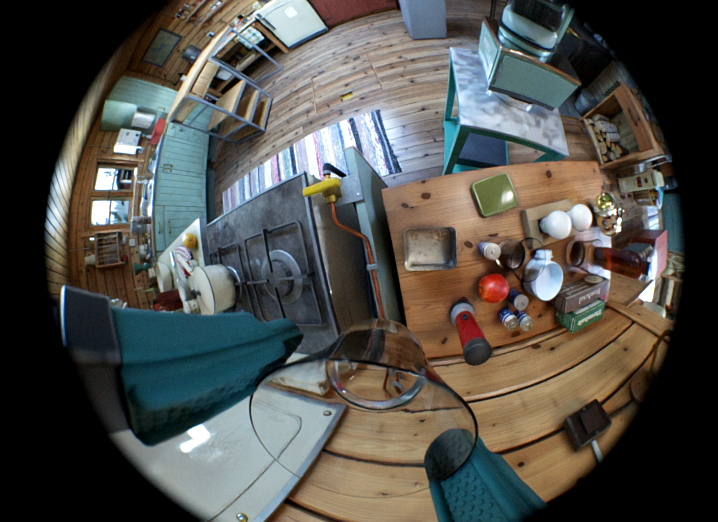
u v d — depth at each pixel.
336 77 1.214
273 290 0.442
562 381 0.153
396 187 0.406
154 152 1.064
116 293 0.642
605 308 0.212
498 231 0.345
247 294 0.492
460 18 0.694
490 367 0.315
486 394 0.244
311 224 0.411
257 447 0.163
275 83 1.427
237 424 0.211
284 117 1.408
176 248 0.653
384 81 1.102
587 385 0.092
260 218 0.465
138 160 0.900
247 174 1.588
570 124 0.630
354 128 1.216
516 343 0.351
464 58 0.361
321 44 1.213
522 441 0.097
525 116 0.340
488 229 0.352
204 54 0.534
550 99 0.217
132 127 0.592
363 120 1.189
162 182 1.070
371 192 0.449
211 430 0.164
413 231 0.402
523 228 0.324
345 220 0.603
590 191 0.229
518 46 0.133
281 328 0.056
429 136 1.072
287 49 1.298
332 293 0.439
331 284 0.444
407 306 0.424
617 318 0.138
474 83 0.376
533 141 0.349
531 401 0.164
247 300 0.519
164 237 1.119
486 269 0.361
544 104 0.256
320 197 0.468
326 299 0.417
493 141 0.743
